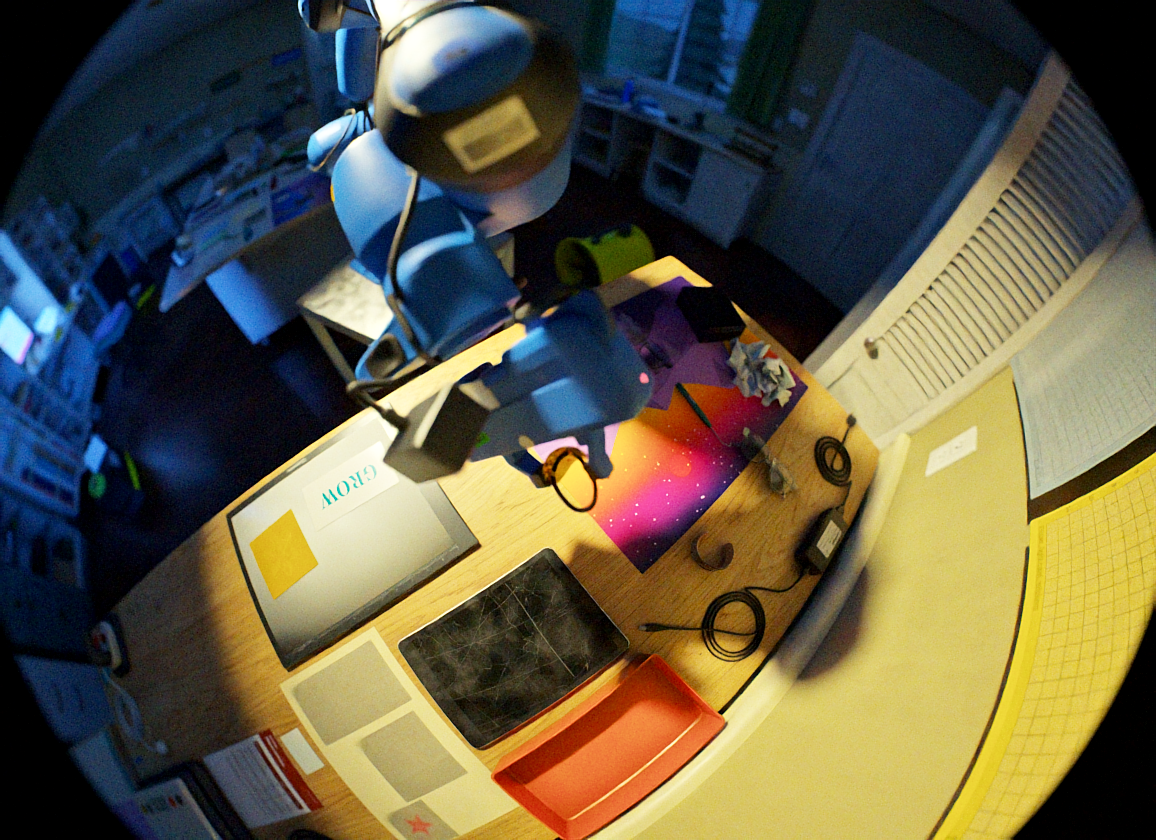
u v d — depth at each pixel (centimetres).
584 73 262.2
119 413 116.8
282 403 143.0
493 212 20.4
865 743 15.2
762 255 255.7
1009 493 19.6
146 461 109.6
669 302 69.8
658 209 268.7
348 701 29.6
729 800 19.8
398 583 38.4
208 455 121.9
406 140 11.0
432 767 27.1
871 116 122.2
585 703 32.9
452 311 20.3
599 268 157.6
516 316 21.7
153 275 190.6
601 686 35.6
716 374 61.5
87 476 87.9
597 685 35.6
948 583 21.7
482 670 34.5
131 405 122.3
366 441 47.1
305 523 39.7
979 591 16.6
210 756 16.8
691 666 37.4
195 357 148.7
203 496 111.6
